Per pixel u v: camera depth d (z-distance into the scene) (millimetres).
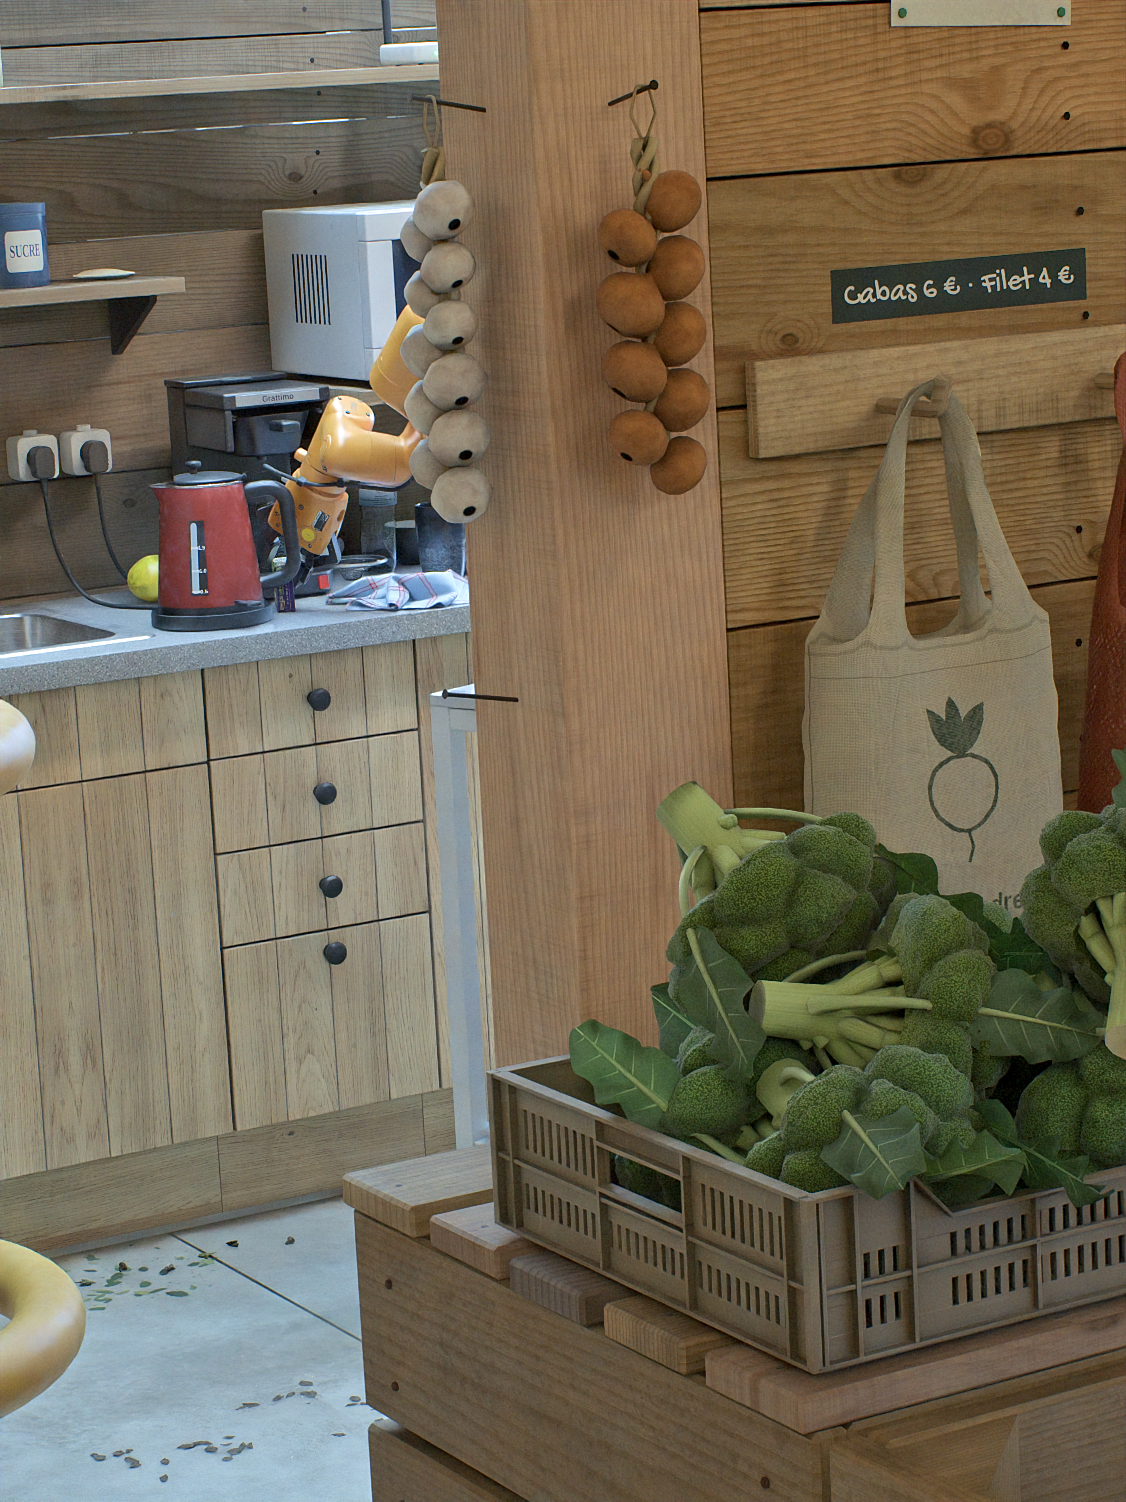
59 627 5788
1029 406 3657
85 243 5977
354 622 5624
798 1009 2531
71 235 5964
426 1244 2784
